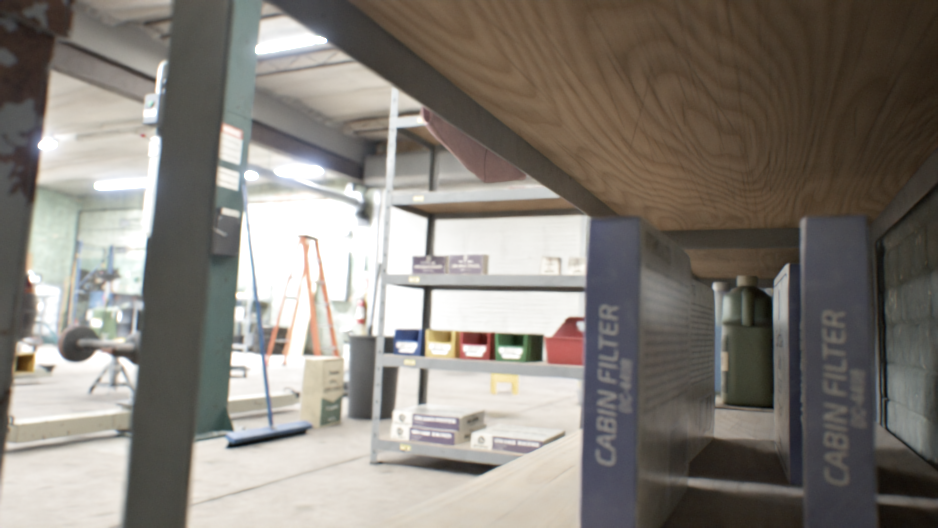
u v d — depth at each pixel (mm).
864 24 453
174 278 299
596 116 671
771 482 658
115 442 3215
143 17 7076
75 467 2667
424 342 3043
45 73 390
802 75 545
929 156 770
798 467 645
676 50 507
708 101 615
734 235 1339
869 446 381
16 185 374
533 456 750
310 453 3157
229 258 3658
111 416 3309
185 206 302
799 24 457
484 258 3018
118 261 14070
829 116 642
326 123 10410
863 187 933
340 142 10787
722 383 1399
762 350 1363
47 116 8382
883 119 645
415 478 2734
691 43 494
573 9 449
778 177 895
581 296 9867
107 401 4675
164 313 299
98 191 14189
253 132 8960
